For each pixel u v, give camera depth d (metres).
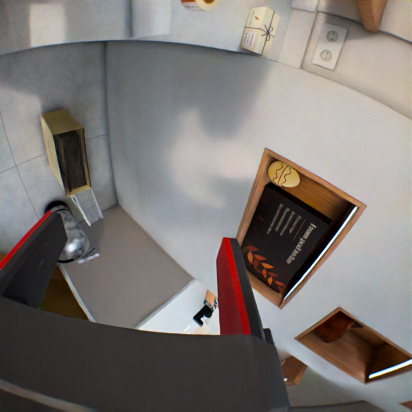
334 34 0.514
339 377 0.820
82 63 0.823
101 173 1.328
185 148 0.801
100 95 1.022
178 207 1.012
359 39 0.479
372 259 0.514
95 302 1.002
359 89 0.558
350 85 0.570
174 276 1.263
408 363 0.560
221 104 0.614
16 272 0.056
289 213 0.711
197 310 1.744
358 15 0.427
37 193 0.981
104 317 0.957
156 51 0.671
